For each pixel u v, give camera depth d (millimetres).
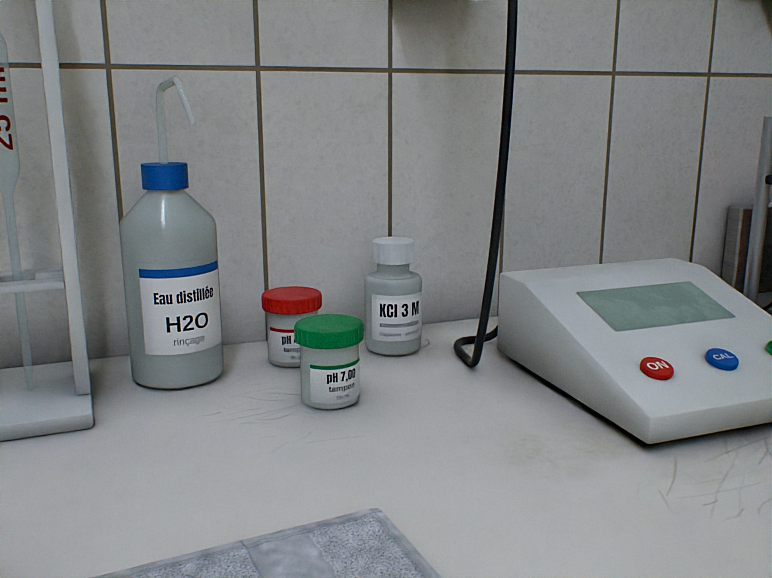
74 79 605
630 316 573
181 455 476
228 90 647
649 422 473
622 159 798
